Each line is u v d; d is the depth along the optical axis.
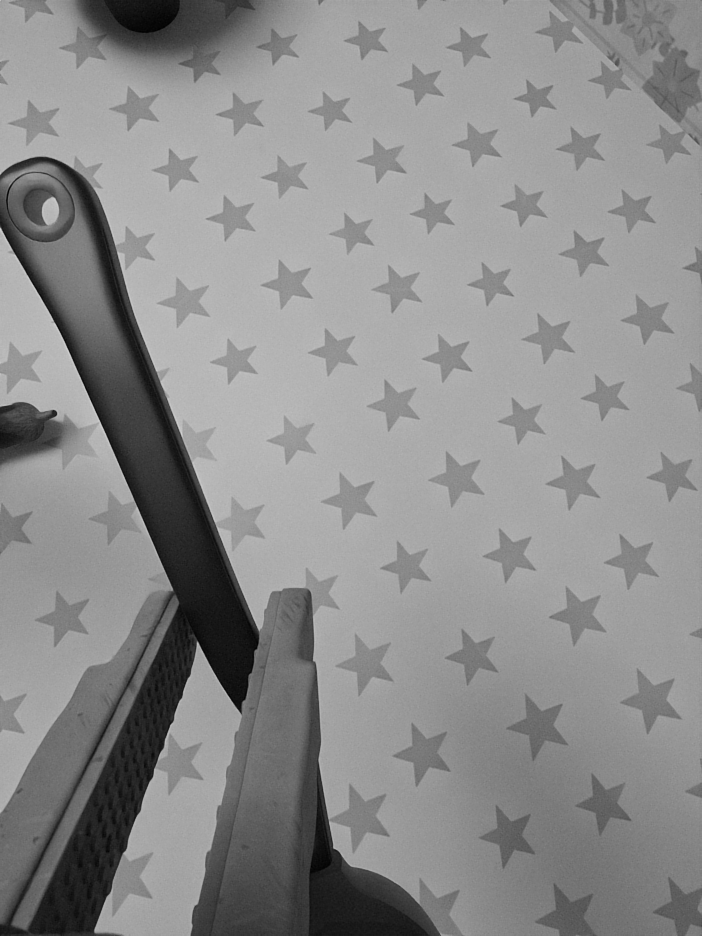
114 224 0.545
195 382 0.517
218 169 0.559
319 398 0.517
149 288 0.533
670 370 0.531
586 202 0.563
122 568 0.484
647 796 0.461
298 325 0.530
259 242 0.545
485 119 0.578
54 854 0.100
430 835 0.451
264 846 0.099
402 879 0.444
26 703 0.462
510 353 0.530
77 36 0.584
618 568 0.495
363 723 0.465
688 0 0.506
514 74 0.589
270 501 0.498
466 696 0.471
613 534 0.500
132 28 0.582
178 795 0.451
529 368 0.528
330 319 0.532
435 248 0.549
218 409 0.513
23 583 0.479
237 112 0.572
